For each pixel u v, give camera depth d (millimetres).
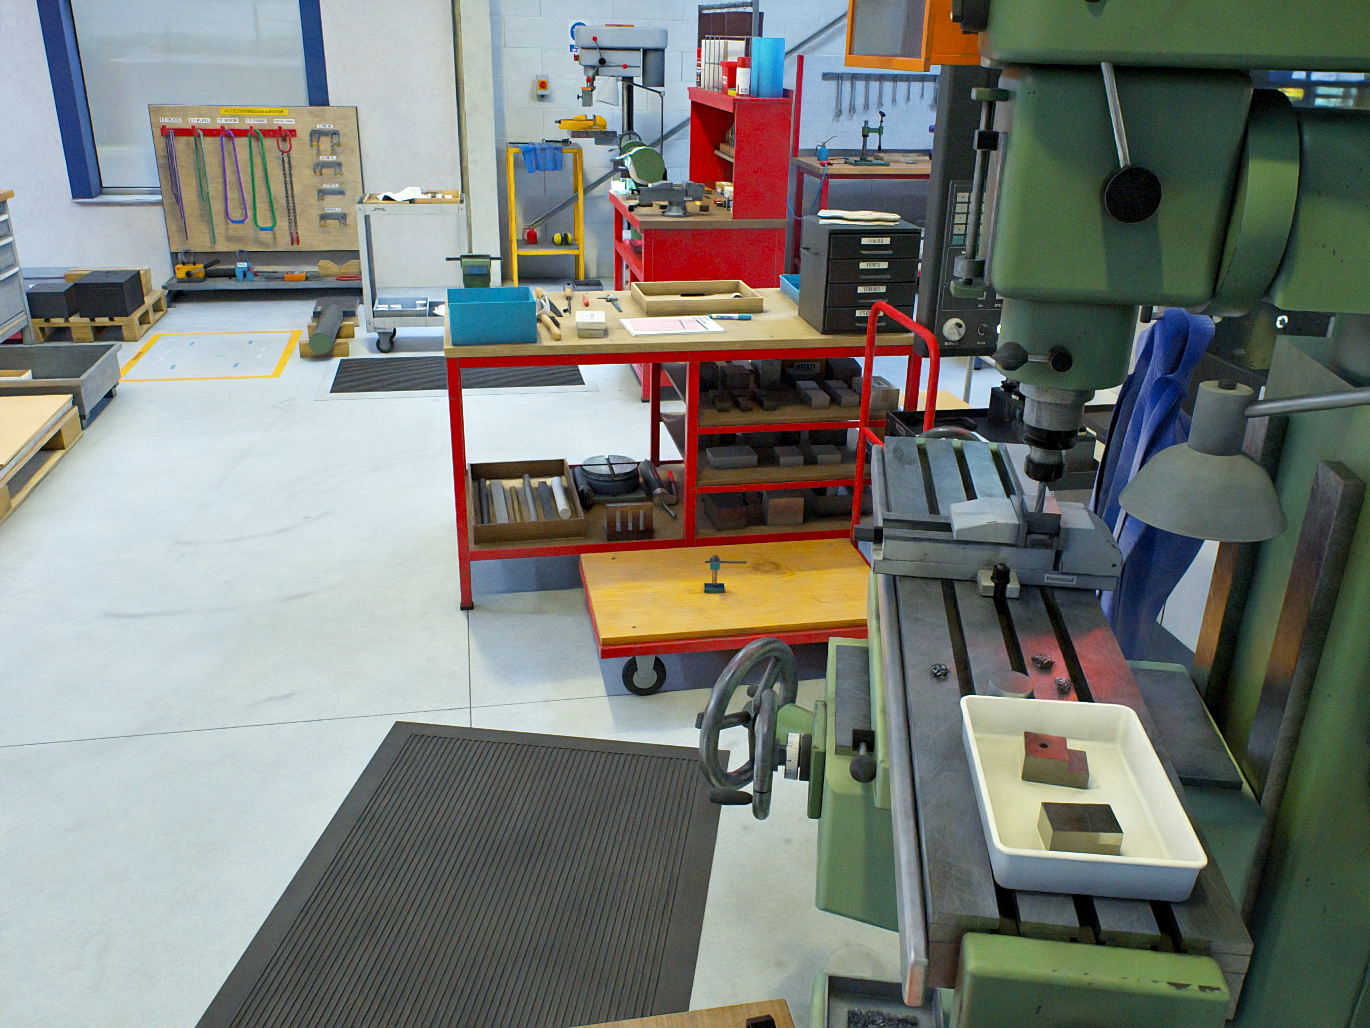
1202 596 2911
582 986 2217
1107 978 877
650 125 8298
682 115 8315
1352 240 1155
